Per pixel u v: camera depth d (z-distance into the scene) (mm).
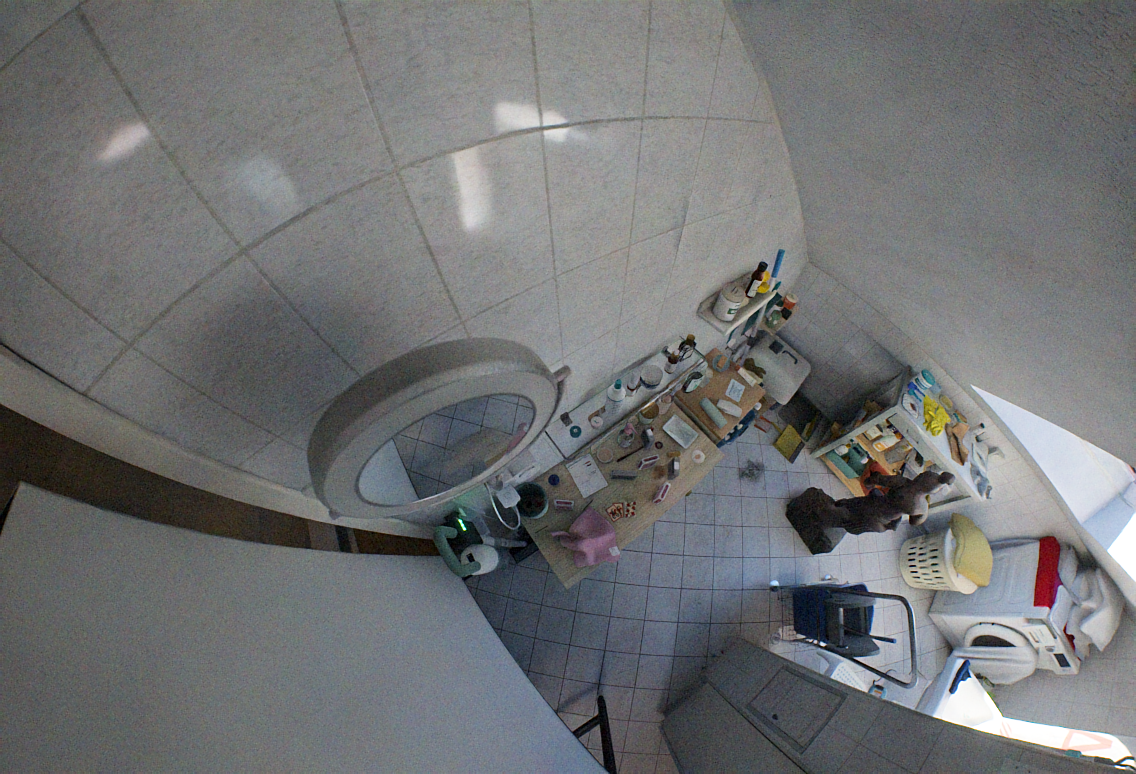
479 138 208
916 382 1039
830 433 1753
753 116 349
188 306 134
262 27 60
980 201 160
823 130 315
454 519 695
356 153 159
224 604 175
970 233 220
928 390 1044
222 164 100
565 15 148
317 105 117
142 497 427
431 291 299
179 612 120
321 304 225
